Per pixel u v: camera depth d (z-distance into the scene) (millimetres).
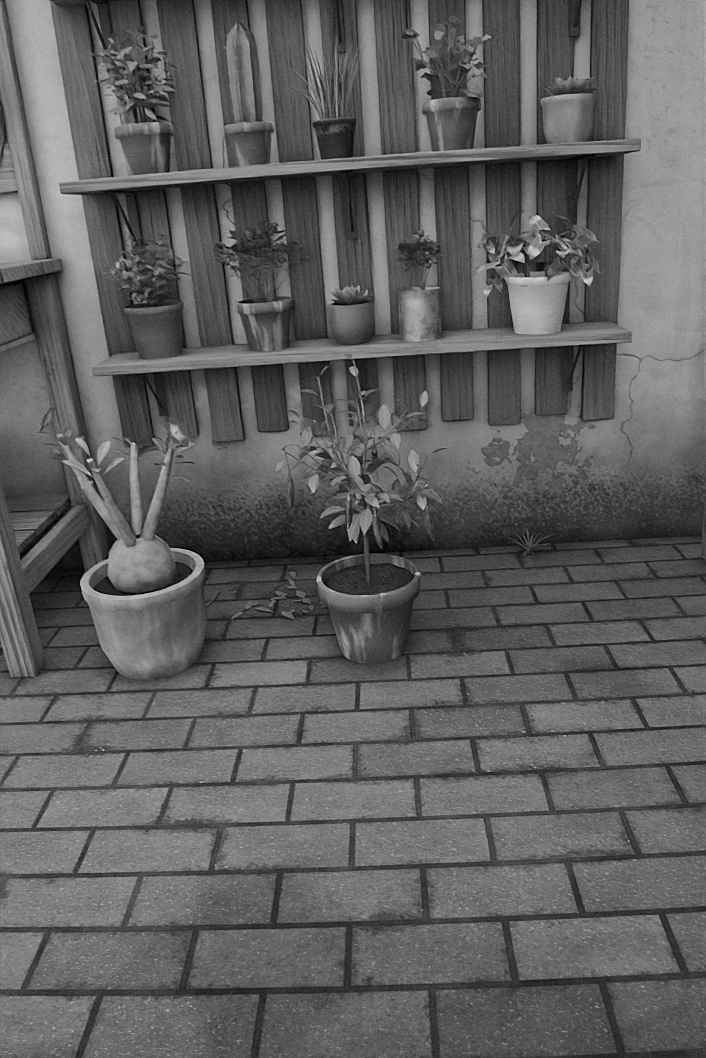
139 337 1855
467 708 1518
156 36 1639
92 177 1863
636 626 1757
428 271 1828
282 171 1677
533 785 1305
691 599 1853
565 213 1870
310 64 1693
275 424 2079
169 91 1745
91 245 1921
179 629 1657
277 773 1379
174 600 1620
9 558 1636
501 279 1930
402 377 2025
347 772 1369
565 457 2113
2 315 1799
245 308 1815
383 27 1733
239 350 1905
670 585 1925
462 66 1638
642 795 1263
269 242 1911
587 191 1863
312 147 1839
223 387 2046
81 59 1769
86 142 1835
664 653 1646
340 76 1707
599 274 1919
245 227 1899
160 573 1661
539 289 1776
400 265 1924
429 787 1319
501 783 1315
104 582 1726
